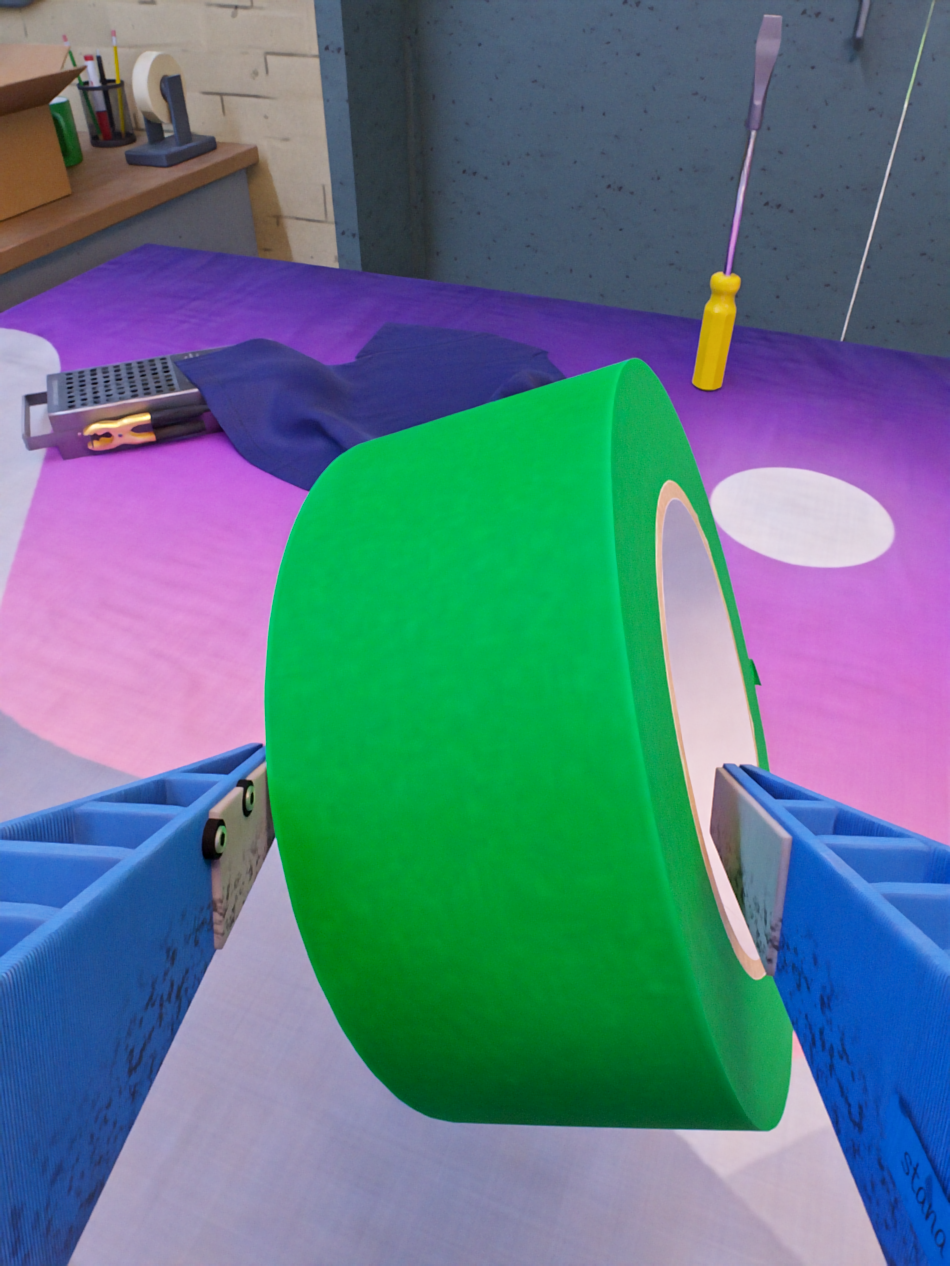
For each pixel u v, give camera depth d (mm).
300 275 1066
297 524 125
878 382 849
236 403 733
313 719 107
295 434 734
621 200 1659
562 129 1616
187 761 478
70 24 1533
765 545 637
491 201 1746
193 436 756
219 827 91
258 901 413
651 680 101
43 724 498
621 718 91
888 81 1394
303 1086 349
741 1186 322
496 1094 114
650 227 1672
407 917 103
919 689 525
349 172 1533
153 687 522
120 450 737
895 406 810
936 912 74
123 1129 71
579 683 94
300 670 110
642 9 1452
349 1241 308
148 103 1370
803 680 530
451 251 1842
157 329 937
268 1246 306
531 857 95
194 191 1439
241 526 652
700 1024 95
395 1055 113
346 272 1074
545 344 909
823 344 918
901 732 498
